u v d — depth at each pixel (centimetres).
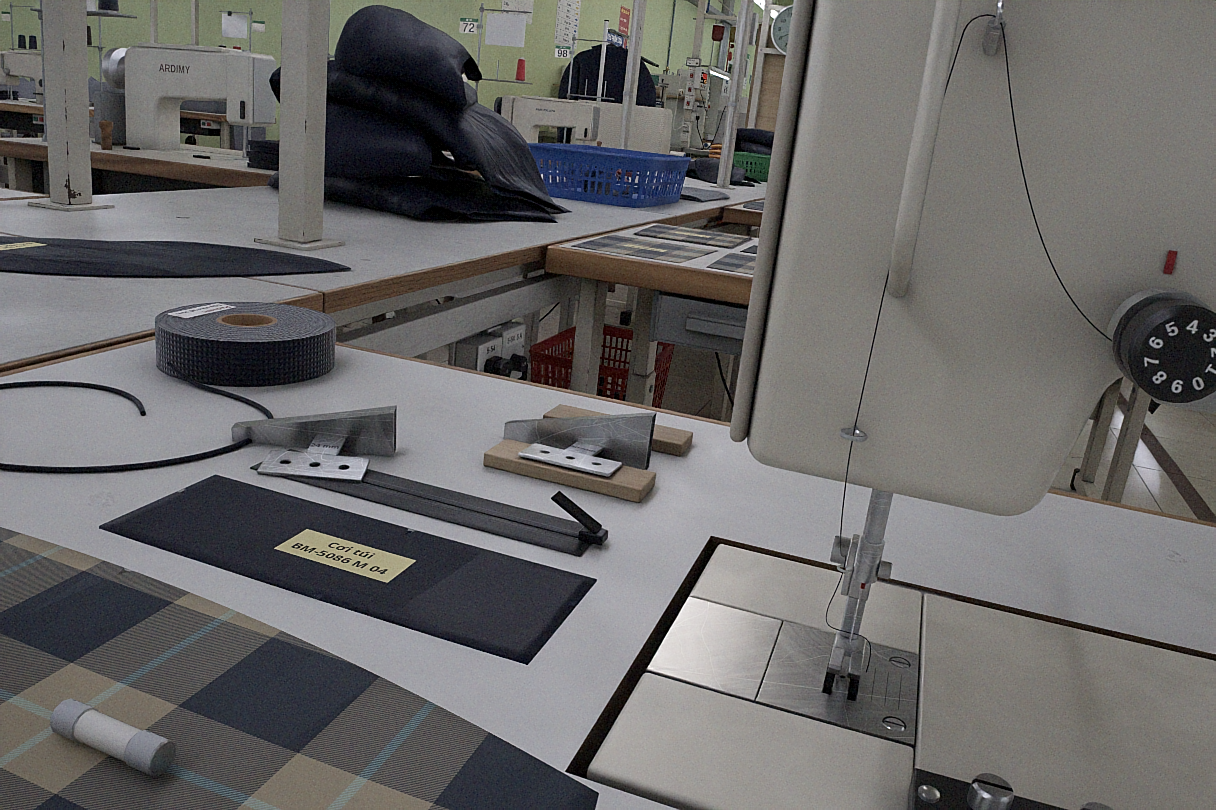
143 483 42.4
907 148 24.0
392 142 143.9
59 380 55.0
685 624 35.7
